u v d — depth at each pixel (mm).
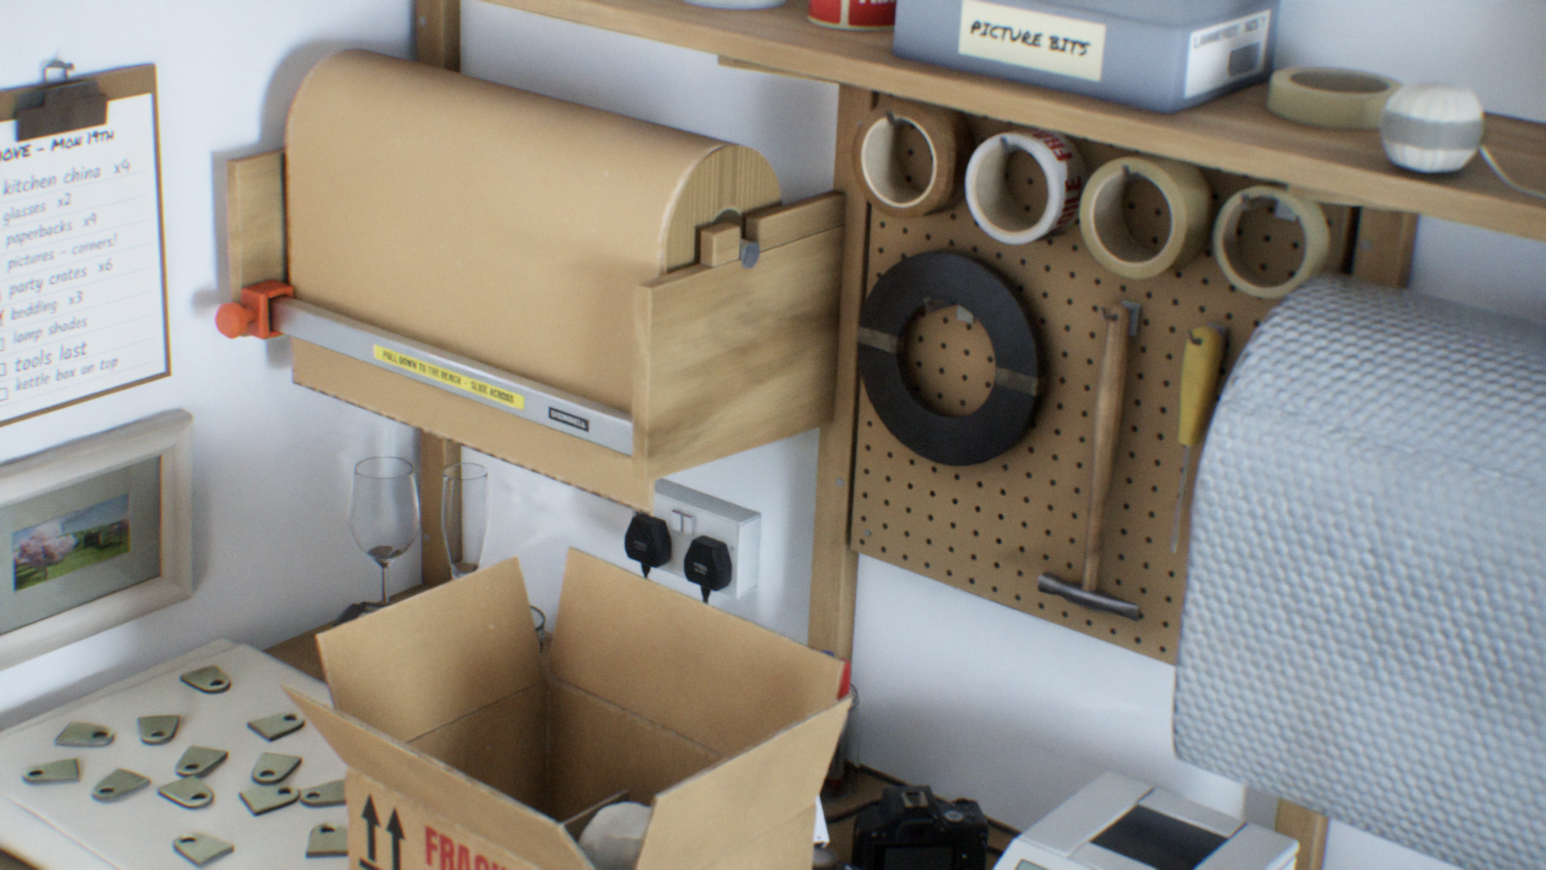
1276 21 1998
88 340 2414
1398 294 1824
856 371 2388
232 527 2650
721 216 2278
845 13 2116
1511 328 1775
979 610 2407
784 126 2400
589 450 2312
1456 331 1769
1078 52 1928
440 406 2427
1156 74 1891
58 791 2309
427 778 1873
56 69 2320
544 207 2268
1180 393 2157
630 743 2130
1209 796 2294
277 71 2532
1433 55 1968
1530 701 1697
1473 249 1990
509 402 2304
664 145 2226
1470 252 1992
